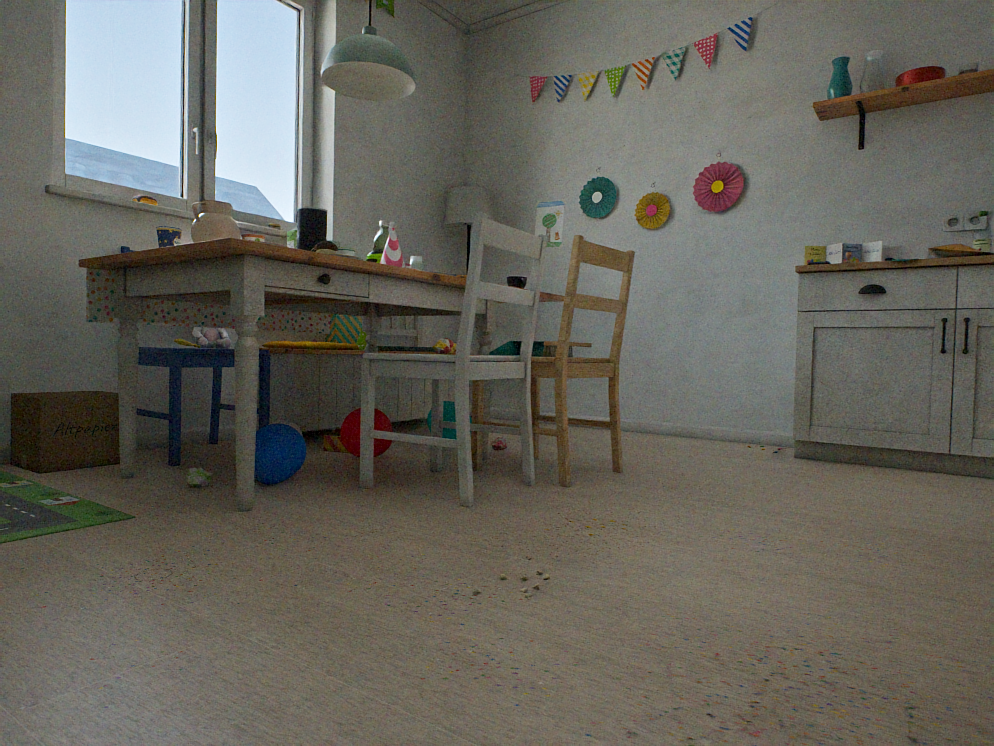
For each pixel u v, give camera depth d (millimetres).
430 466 2468
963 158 2935
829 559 1495
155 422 2869
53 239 2517
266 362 2746
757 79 3449
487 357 2082
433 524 1716
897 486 2386
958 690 912
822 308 2894
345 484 2193
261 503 1901
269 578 1288
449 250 4515
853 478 2526
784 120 3373
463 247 4624
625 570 1386
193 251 1747
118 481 2156
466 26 4531
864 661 993
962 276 2597
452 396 3947
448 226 4396
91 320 2212
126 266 2111
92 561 1363
